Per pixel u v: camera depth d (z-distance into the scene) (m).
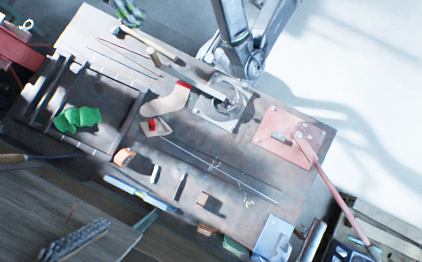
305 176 0.770
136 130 0.775
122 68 0.804
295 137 0.727
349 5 1.820
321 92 1.710
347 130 1.674
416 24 1.814
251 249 0.732
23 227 0.310
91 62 0.778
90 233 0.329
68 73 0.796
